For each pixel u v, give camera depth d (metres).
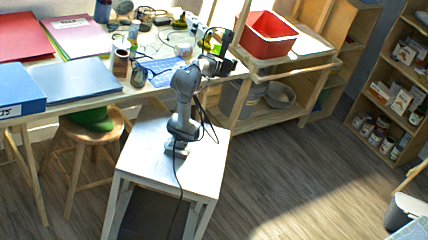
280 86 3.386
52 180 2.515
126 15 2.432
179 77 1.574
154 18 2.472
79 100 1.883
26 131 1.857
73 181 2.261
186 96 1.664
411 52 3.252
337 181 3.139
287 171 3.083
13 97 1.700
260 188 2.901
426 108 3.468
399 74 3.583
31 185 2.159
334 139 3.485
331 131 3.550
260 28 2.999
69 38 2.136
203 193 1.831
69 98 1.840
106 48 2.154
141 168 1.841
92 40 2.173
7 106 1.663
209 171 1.929
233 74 2.323
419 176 3.427
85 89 1.904
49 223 2.309
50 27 2.163
